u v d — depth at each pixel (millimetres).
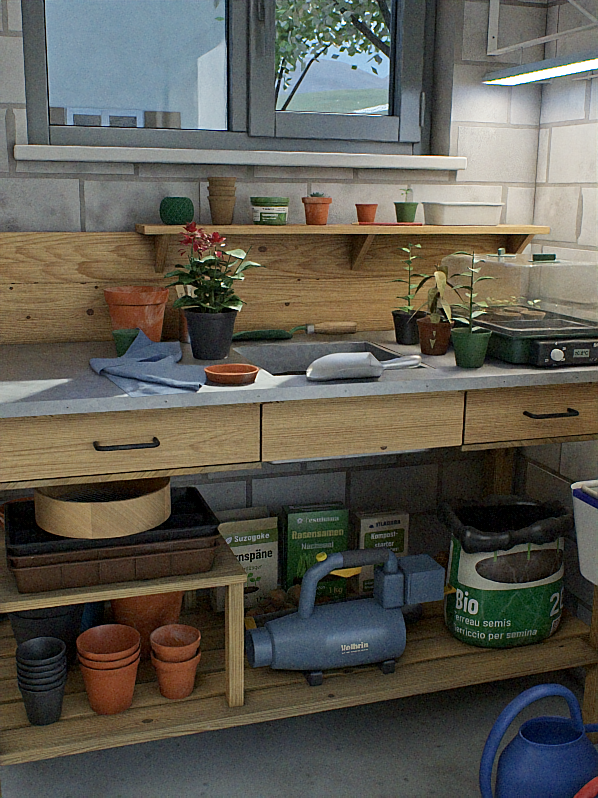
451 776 1881
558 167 2210
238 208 2081
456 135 2213
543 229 2167
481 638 1952
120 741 1639
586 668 2008
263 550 2115
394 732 2034
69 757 1927
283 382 1598
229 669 1711
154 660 1736
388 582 1833
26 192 1930
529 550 1925
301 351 2010
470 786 1850
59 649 1690
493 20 2170
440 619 2103
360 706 2136
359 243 2096
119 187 1988
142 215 2017
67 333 1979
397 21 2221
